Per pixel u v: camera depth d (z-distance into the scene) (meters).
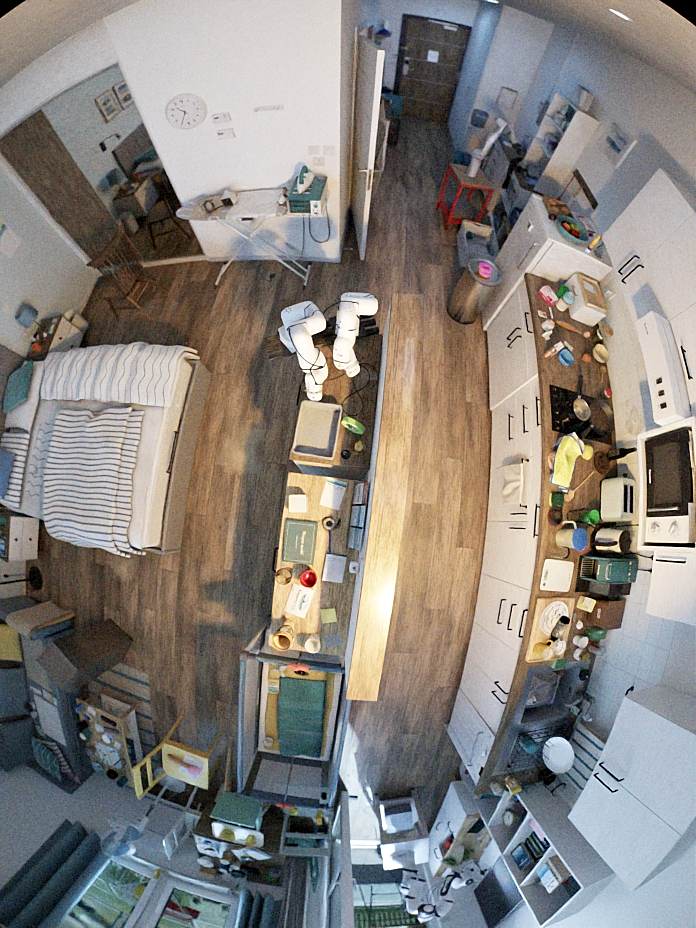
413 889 0.986
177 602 2.297
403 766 2.119
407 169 2.952
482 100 1.909
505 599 1.805
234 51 0.628
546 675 1.526
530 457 1.773
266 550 2.361
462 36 1.349
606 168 1.102
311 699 1.974
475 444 2.477
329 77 0.879
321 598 1.591
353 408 1.673
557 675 1.534
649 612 0.889
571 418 1.561
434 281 2.678
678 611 0.734
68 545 2.331
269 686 1.994
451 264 2.714
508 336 2.016
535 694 1.489
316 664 1.574
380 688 2.229
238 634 2.275
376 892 1.780
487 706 1.647
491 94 1.772
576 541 1.336
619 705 1.064
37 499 1.869
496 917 0.637
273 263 2.684
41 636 1.747
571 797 1.018
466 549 2.374
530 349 1.769
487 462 2.460
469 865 1.144
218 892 1.033
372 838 1.970
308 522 1.622
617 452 1.456
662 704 0.687
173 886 0.941
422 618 2.305
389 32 1.466
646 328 0.891
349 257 2.703
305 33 0.555
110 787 1.829
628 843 0.353
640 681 0.992
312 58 0.738
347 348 1.338
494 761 1.323
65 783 1.493
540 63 1.024
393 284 2.663
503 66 1.286
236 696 2.202
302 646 1.556
